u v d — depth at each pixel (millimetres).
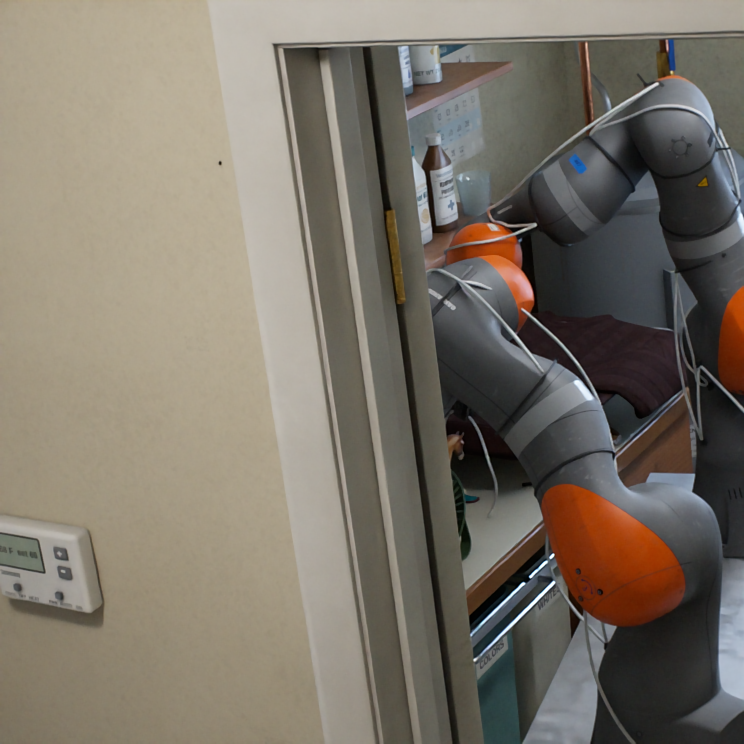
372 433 1641
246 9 1466
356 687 1687
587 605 2329
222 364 1645
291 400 1594
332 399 1587
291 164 1511
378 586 1677
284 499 1664
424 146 3922
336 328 1581
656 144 2831
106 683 1904
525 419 2396
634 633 2437
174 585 1789
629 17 1288
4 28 1641
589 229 2953
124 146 1613
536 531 3178
